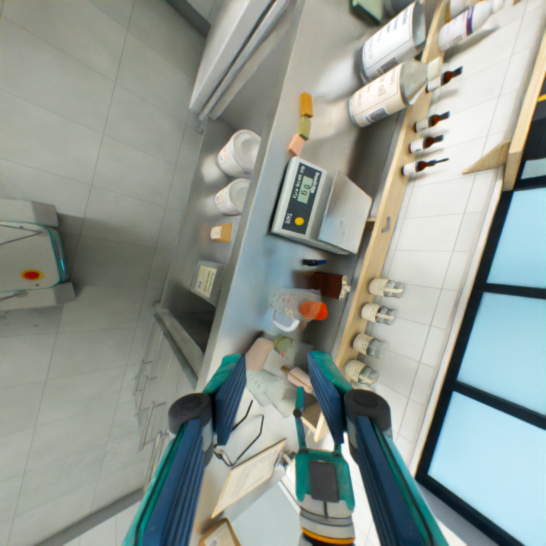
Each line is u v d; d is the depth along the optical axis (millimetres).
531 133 423
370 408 63
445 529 471
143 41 851
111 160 860
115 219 908
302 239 457
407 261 632
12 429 828
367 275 598
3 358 773
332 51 456
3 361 775
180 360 577
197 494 53
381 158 709
